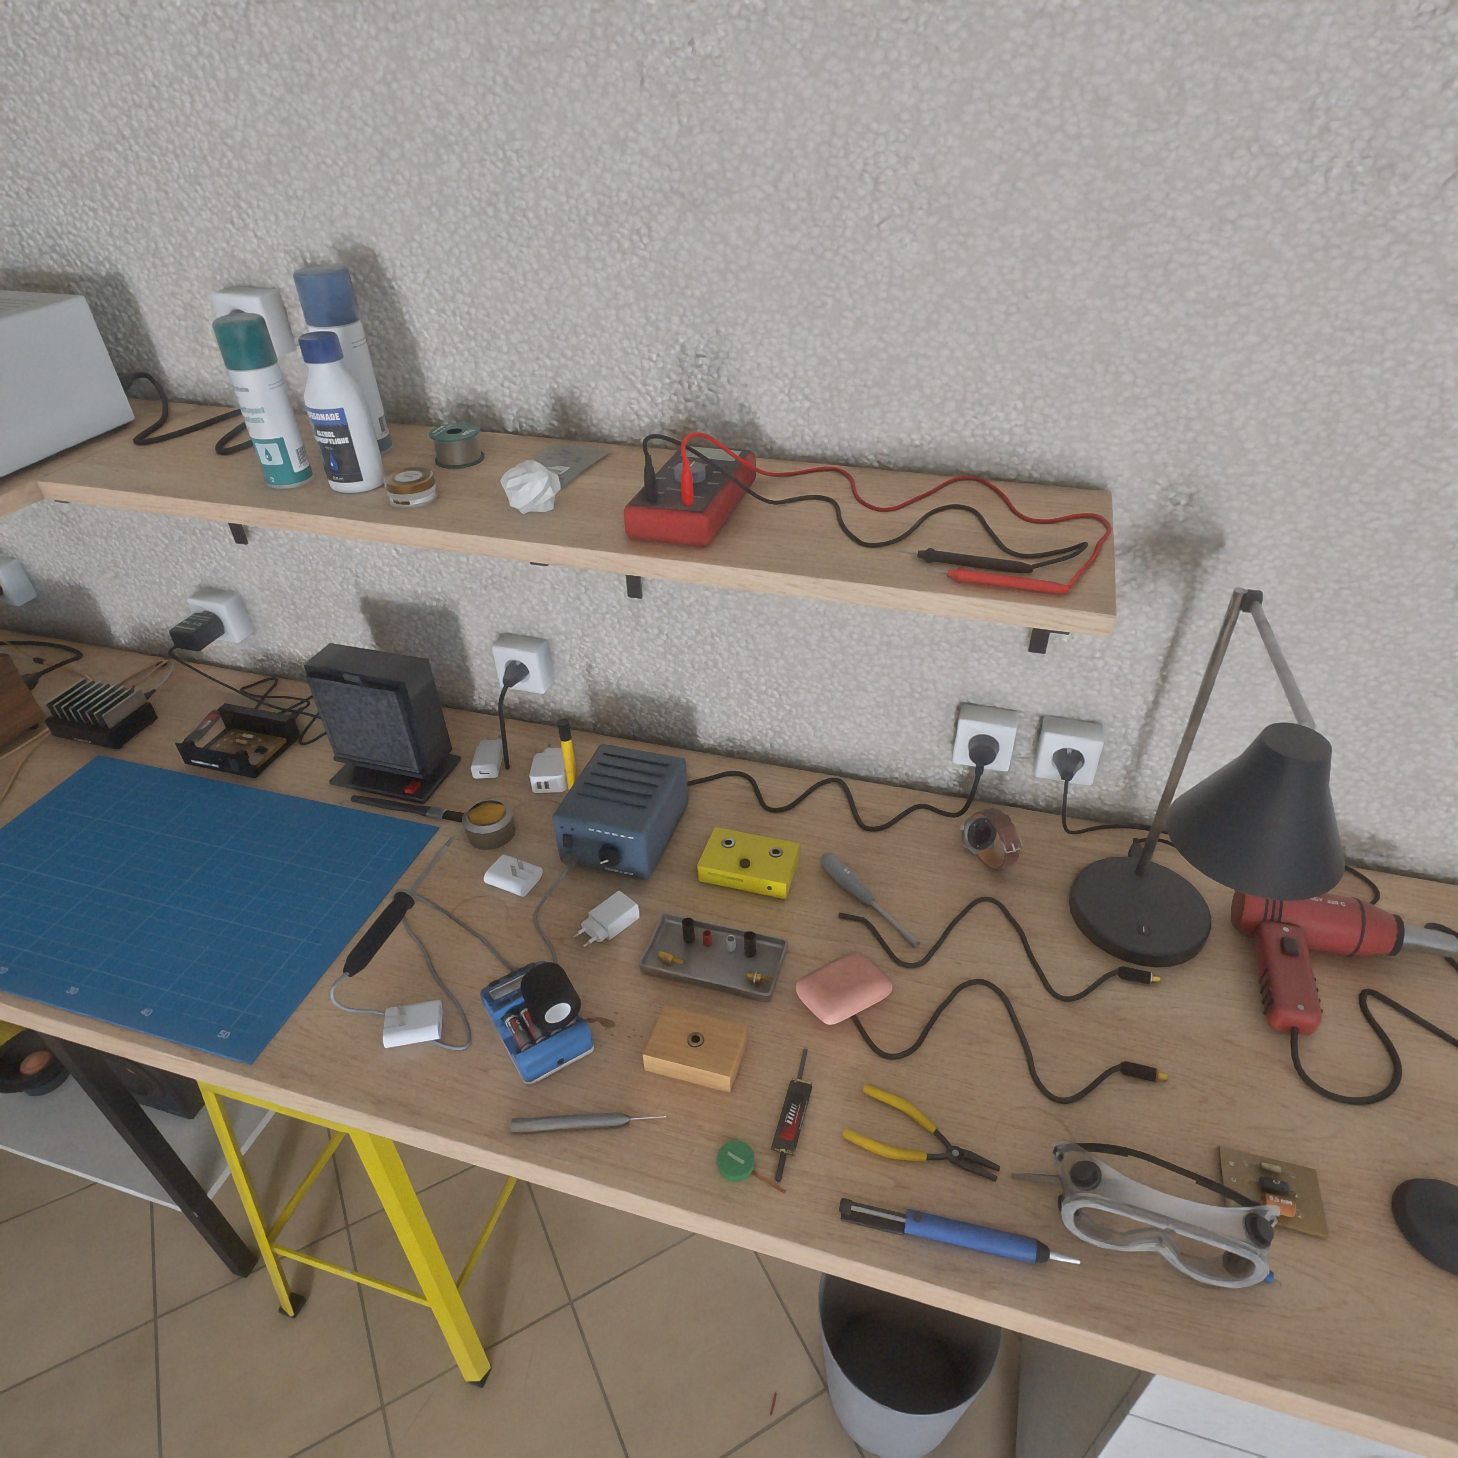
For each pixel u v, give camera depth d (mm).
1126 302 854
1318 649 994
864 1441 1351
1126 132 781
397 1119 890
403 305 1064
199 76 976
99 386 1101
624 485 980
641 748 1334
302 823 1218
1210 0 718
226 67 963
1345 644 982
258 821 1222
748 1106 894
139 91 1004
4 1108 1583
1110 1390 917
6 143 1087
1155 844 1055
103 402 1109
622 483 984
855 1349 1481
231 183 1036
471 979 1018
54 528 1460
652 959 1031
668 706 1310
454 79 907
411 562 1289
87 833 1210
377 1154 1153
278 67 948
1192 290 834
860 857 1154
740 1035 924
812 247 903
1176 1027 954
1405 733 1021
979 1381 1283
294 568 1361
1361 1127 866
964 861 1145
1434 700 990
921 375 945
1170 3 725
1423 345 809
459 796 1259
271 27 927
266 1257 1429
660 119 876
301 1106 926
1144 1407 827
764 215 899
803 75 822
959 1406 1186
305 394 922
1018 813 1212
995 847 1163
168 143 1030
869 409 980
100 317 1195
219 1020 978
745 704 1267
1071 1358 1112
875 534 877
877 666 1169
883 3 776
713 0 809
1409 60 706
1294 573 954
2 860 1173
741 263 931
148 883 1137
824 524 896
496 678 1375
